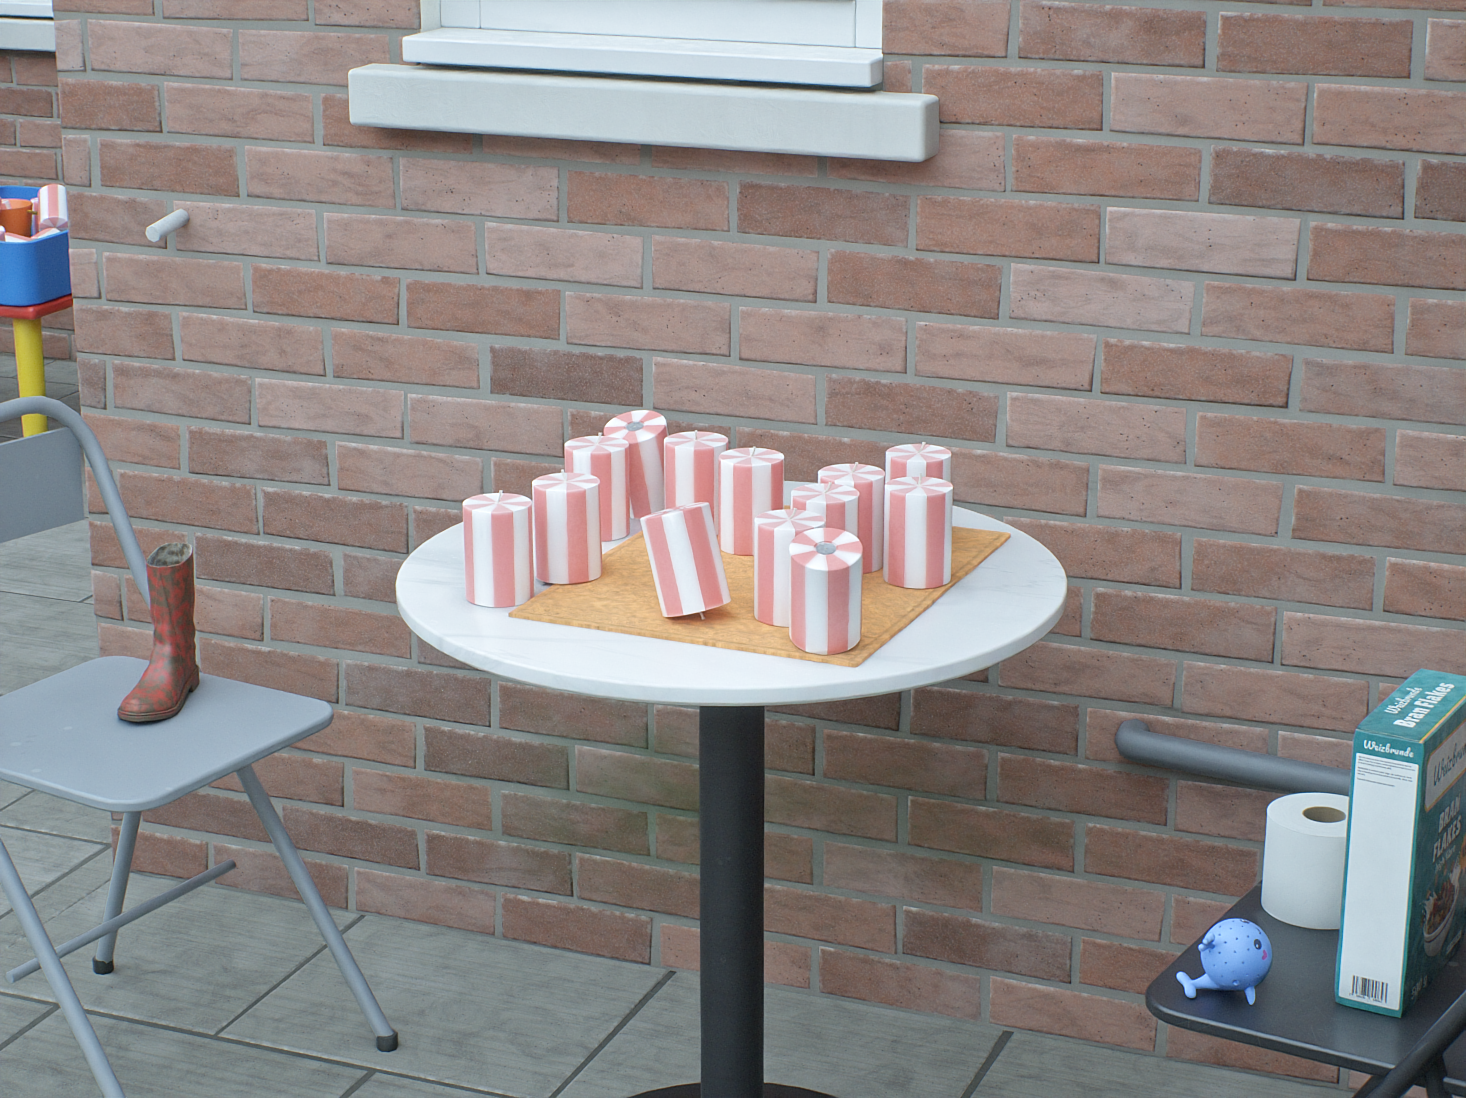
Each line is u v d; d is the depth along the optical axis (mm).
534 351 3466
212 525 3721
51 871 3950
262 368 3622
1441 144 2980
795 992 3587
